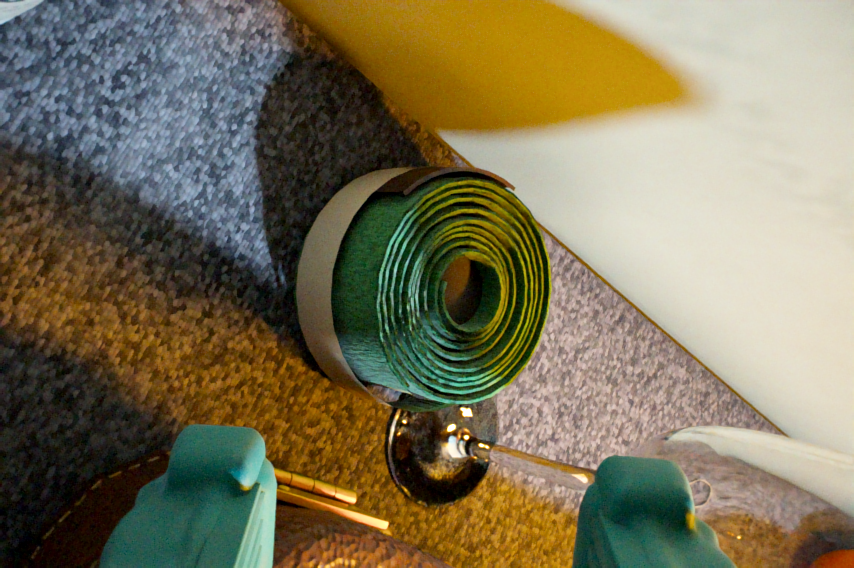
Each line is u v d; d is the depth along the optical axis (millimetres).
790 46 251
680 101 295
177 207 320
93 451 308
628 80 297
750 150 304
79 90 298
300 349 353
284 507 257
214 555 144
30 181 291
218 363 333
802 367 458
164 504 160
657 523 162
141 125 310
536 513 435
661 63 281
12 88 286
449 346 335
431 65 342
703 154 318
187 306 324
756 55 260
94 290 305
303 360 354
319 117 351
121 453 314
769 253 363
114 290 308
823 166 295
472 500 411
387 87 374
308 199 350
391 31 333
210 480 161
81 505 289
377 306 311
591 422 454
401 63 351
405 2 311
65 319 300
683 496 163
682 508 162
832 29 239
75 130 298
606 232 411
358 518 276
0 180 286
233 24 328
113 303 309
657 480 165
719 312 439
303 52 345
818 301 384
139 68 309
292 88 343
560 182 385
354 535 251
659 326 492
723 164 318
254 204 337
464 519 408
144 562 144
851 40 240
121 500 279
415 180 324
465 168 335
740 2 244
